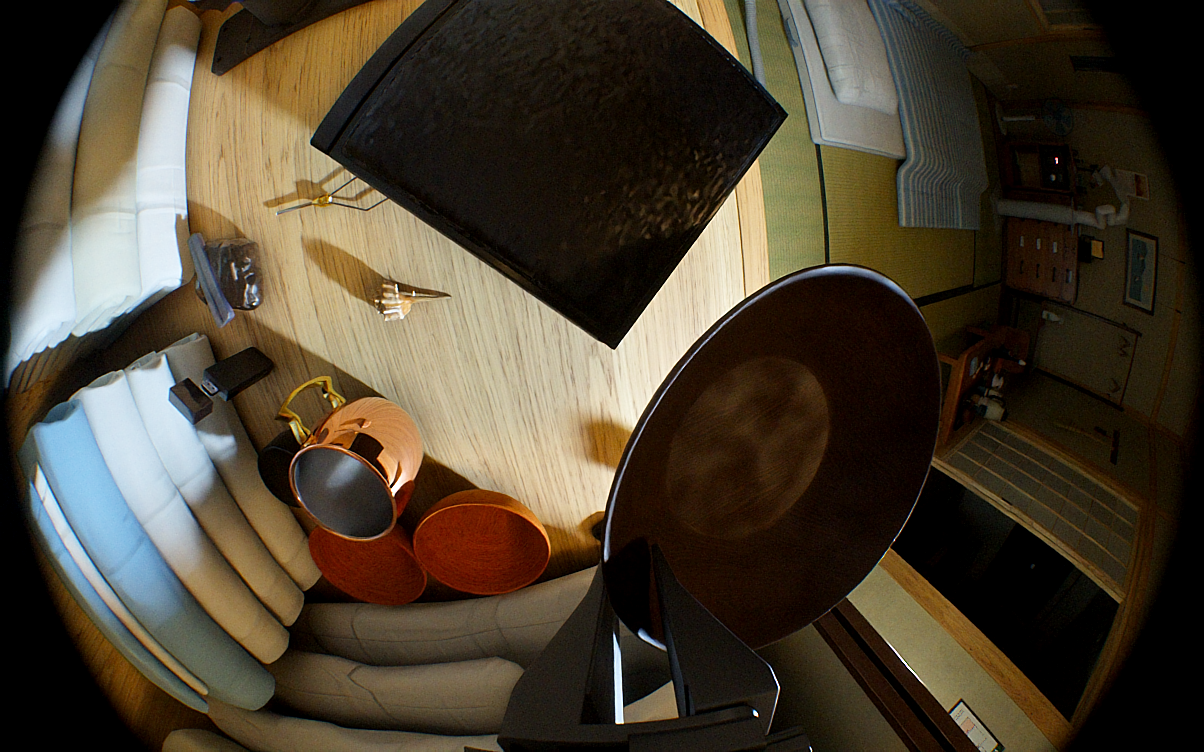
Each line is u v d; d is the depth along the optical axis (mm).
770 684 53
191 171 137
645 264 123
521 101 95
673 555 144
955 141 1096
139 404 101
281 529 225
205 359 173
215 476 166
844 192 1145
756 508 166
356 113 83
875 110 978
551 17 86
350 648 247
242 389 176
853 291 111
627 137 107
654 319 287
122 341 140
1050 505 757
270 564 195
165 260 124
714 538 163
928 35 845
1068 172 869
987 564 2160
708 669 63
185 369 153
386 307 213
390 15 156
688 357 88
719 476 156
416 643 264
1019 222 1470
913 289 1411
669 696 186
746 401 152
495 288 250
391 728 193
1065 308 1237
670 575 106
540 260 115
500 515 302
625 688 371
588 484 322
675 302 286
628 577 115
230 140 146
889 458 147
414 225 221
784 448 162
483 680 209
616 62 97
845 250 1226
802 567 154
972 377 1329
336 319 225
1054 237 1148
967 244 1473
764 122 115
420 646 265
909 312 110
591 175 109
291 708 158
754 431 156
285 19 110
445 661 272
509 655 295
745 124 114
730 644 70
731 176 120
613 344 132
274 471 207
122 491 66
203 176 145
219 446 178
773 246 1143
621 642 312
